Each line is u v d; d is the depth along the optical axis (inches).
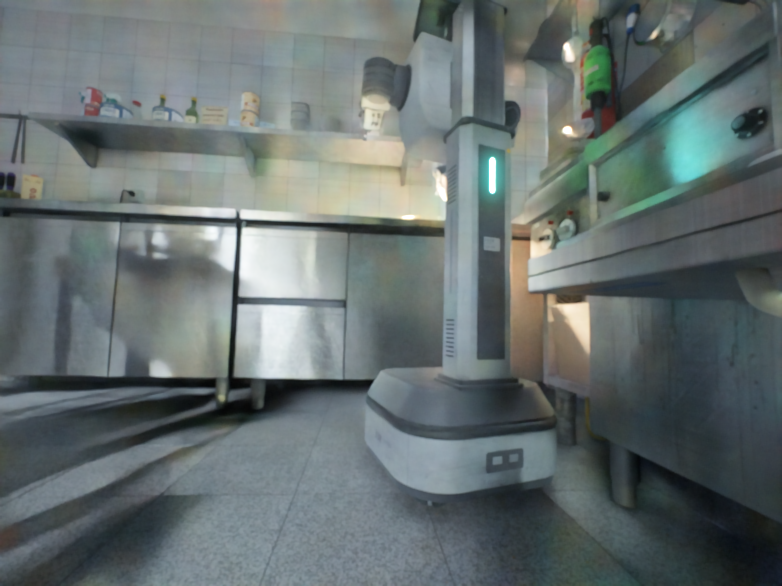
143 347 53.98
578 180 37.01
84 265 54.14
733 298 15.50
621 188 29.98
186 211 55.02
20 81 81.75
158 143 79.14
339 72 88.27
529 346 59.01
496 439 28.28
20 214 55.09
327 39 88.63
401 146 77.60
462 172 31.79
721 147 21.63
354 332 56.78
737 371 19.61
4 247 53.38
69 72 82.81
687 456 22.42
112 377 78.77
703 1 49.56
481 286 30.91
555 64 79.15
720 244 7.32
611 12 66.89
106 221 56.08
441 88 36.32
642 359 26.25
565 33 71.97
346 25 89.30
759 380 18.52
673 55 54.42
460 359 30.55
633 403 26.97
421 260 58.55
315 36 88.43
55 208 53.47
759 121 19.35
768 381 18.11
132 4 85.19
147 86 84.07
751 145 19.94
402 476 28.29
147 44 84.81
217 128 72.90
